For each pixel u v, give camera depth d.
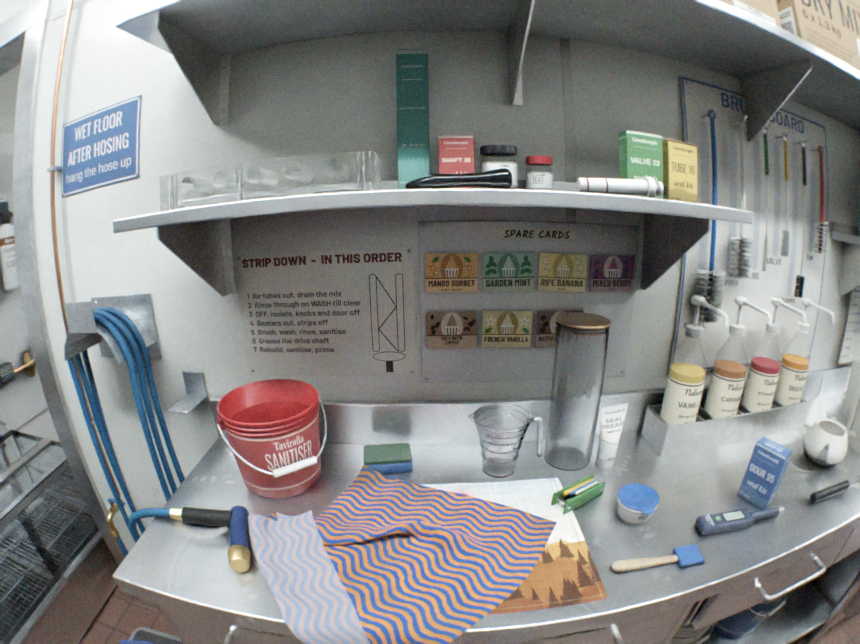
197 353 0.863
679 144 0.628
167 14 0.445
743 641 0.725
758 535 0.490
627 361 0.864
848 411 0.780
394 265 0.809
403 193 0.526
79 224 0.777
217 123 0.720
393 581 0.517
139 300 0.824
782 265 0.787
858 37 0.389
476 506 0.682
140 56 0.673
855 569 0.648
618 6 0.502
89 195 0.759
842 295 0.815
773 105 0.589
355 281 0.817
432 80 0.715
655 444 0.805
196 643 0.493
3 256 1.295
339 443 0.894
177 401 0.897
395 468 0.785
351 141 0.747
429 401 0.877
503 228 0.787
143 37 0.494
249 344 0.853
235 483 0.730
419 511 0.673
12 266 1.348
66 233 0.780
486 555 0.562
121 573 0.447
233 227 0.790
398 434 0.885
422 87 0.657
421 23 0.647
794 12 0.412
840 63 0.406
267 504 0.678
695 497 0.630
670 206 0.525
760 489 0.556
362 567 0.543
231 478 0.744
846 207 0.744
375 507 0.683
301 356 0.859
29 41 0.600
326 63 0.703
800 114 0.687
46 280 0.813
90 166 0.737
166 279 0.817
